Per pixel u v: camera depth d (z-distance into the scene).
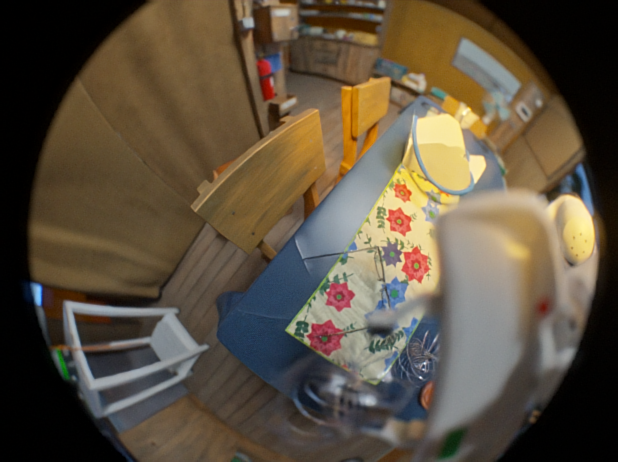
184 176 0.747
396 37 0.964
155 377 0.522
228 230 0.331
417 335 0.267
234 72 0.523
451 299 0.053
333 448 0.574
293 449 0.563
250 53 0.460
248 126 0.915
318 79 2.128
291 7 0.264
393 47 1.171
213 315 0.949
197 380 0.752
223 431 0.505
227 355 0.861
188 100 0.455
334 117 1.628
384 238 0.333
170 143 0.541
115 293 0.447
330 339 0.269
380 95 0.532
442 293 0.059
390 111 1.800
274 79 0.840
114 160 0.286
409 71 1.420
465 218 0.054
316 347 0.264
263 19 0.305
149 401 0.296
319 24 1.241
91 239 0.280
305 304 0.290
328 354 0.260
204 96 0.514
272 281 0.301
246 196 0.326
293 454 0.533
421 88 1.353
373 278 0.307
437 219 0.065
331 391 0.053
